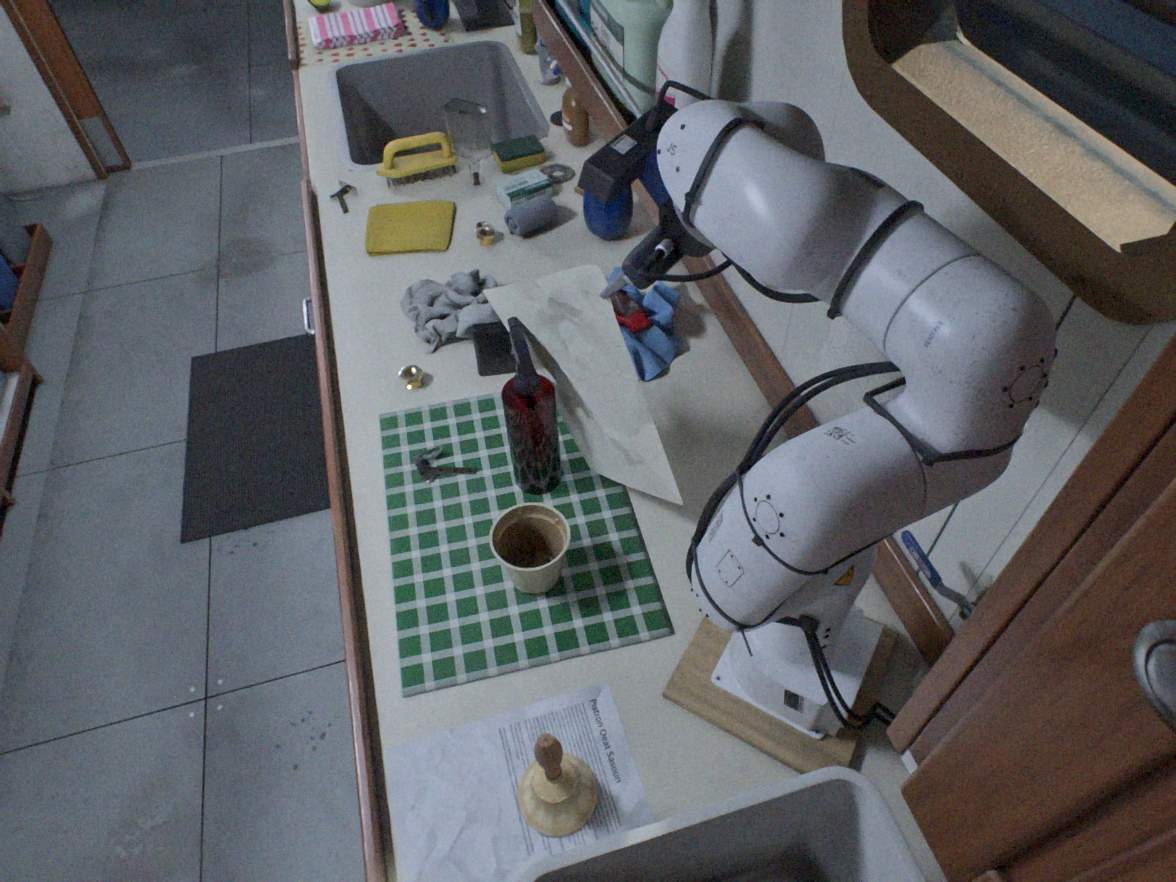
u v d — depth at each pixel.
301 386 2.473
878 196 0.486
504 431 1.133
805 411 1.051
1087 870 0.276
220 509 2.171
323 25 2.045
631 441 0.895
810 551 0.476
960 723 0.329
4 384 2.411
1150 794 0.244
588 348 0.861
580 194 1.526
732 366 1.209
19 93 3.004
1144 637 0.222
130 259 2.942
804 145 0.554
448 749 0.844
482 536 1.017
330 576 2.026
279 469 2.257
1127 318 0.537
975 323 0.423
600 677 0.891
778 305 1.077
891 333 0.464
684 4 0.916
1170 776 0.235
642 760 0.830
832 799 0.652
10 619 1.972
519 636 0.924
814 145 0.560
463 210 1.505
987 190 0.637
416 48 1.976
